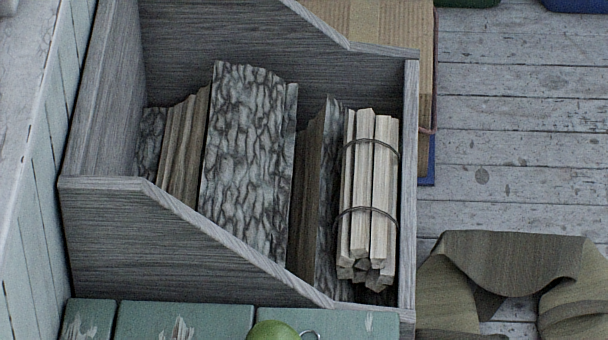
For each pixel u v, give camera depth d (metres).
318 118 2.481
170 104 2.576
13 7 1.685
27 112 1.594
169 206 2.022
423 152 2.825
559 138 2.939
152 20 2.463
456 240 2.628
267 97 2.434
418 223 2.806
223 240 2.060
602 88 3.025
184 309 2.082
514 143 2.932
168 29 2.473
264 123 2.400
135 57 2.433
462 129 2.960
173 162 2.409
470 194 2.849
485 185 2.863
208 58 2.508
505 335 2.640
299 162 2.488
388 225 2.269
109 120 2.228
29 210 1.883
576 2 3.144
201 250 2.069
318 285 2.222
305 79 2.526
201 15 2.451
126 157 2.379
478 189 2.857
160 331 2.059
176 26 2.468
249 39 2.478
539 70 3.060
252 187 2.307
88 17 2.204
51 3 1.704
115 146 2.282
